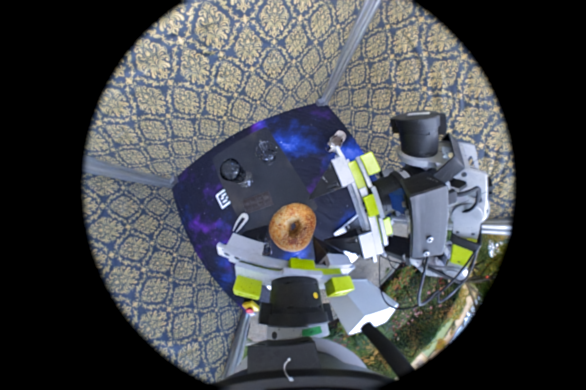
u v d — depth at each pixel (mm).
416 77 117
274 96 392
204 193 414
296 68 283
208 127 328
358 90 350
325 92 487
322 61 276
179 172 387
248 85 272
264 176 467
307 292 71
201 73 131
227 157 451
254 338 776
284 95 413
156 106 99
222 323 179
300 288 74
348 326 507
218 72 163
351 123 525
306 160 509
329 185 162
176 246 263
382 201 116
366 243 126
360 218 147
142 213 153
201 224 391
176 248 258
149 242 142
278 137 505
